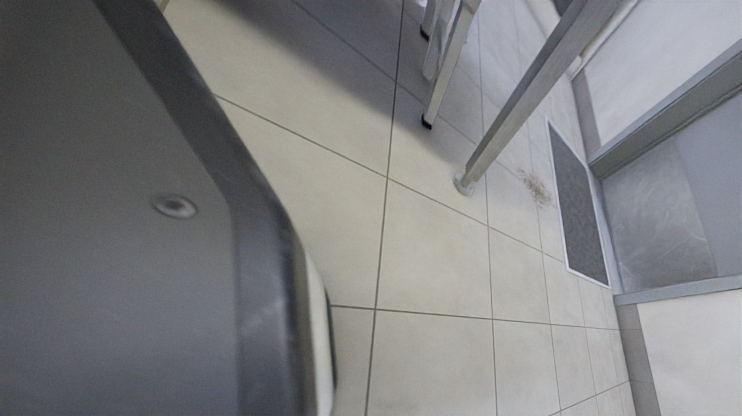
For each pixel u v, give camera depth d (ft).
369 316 1.027
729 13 2.796
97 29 0.179
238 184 0.219
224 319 0.192
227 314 0.194
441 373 1.218
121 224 0.167
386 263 1.137
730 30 2.772
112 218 0.165
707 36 2.963
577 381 2.244
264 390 0.201
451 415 1.205
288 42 1.041
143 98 0.188
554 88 3.946
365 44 1.340
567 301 2.477
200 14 0.845
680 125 3.510
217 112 0.223
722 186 3.080
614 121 3.988
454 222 1.533
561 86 4.311
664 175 3.694
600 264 3.535
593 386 2.469
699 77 2.968
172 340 0.172
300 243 0.297
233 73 0.875
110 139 0.172
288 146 0.950
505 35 2.901
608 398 2.678
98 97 0.173
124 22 0.191
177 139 0.196
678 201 3.493
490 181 1.942
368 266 1.072
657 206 3.736
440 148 1.596
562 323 2.288
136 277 0.167
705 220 3.197
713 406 2.568
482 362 1.436
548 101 3.550
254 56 0.935
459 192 1.632
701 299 2.750
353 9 1.335
